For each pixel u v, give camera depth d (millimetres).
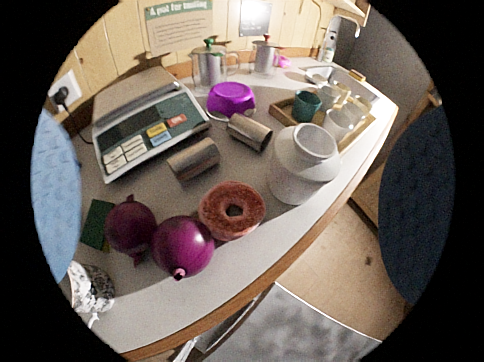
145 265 186
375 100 551
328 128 302
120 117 253
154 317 148
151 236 170
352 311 782
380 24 582
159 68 332
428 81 523
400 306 706
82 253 172
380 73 887
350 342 208
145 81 291
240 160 295
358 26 381
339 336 224
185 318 155
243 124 283
